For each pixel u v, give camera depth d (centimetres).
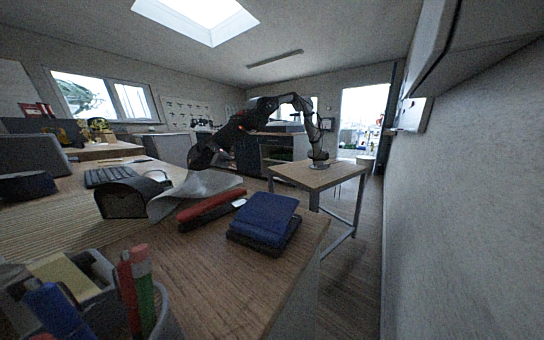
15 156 47.8
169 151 186.4
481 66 20.5
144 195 29.5
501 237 14.1
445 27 15.8
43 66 183.6
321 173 68.9
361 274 72.9
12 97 137.2
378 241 94.1
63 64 192.2
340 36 181.6
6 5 136.3
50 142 52.5
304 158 183.8
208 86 347.7
